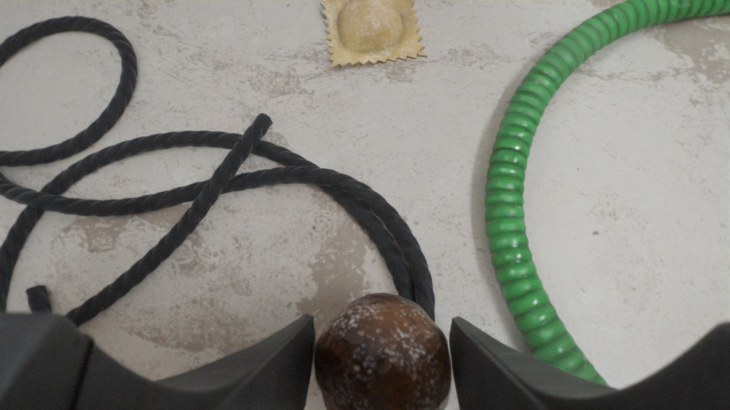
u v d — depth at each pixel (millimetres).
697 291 192
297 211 214
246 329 196
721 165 212
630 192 209
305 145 226
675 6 228
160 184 222
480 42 242
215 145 222
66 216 219
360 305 138
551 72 215
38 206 206
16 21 264
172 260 209
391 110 230
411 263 191
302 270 204
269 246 209
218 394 71
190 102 238
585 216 206
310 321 140
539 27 244
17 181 227
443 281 199
